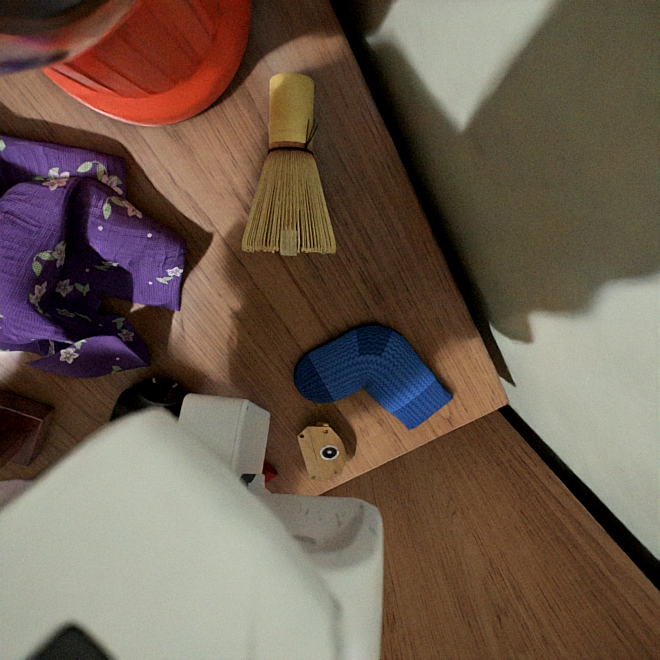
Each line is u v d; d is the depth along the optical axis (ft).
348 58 0.771
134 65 0.537
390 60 0.758
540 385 0.990
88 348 0.879
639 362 0.530
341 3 0.835
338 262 0.948
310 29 0.746
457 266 1.106
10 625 0.182
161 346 1.014
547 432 1.176
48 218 0.708
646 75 0.308
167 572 0.197
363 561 0.382
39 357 1.004
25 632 0.183
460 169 0.730
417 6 0.563
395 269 0.966
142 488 0.207
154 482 0.209
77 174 0.761
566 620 0.864
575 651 0.816
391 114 0.925
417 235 0.932
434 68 0.615
